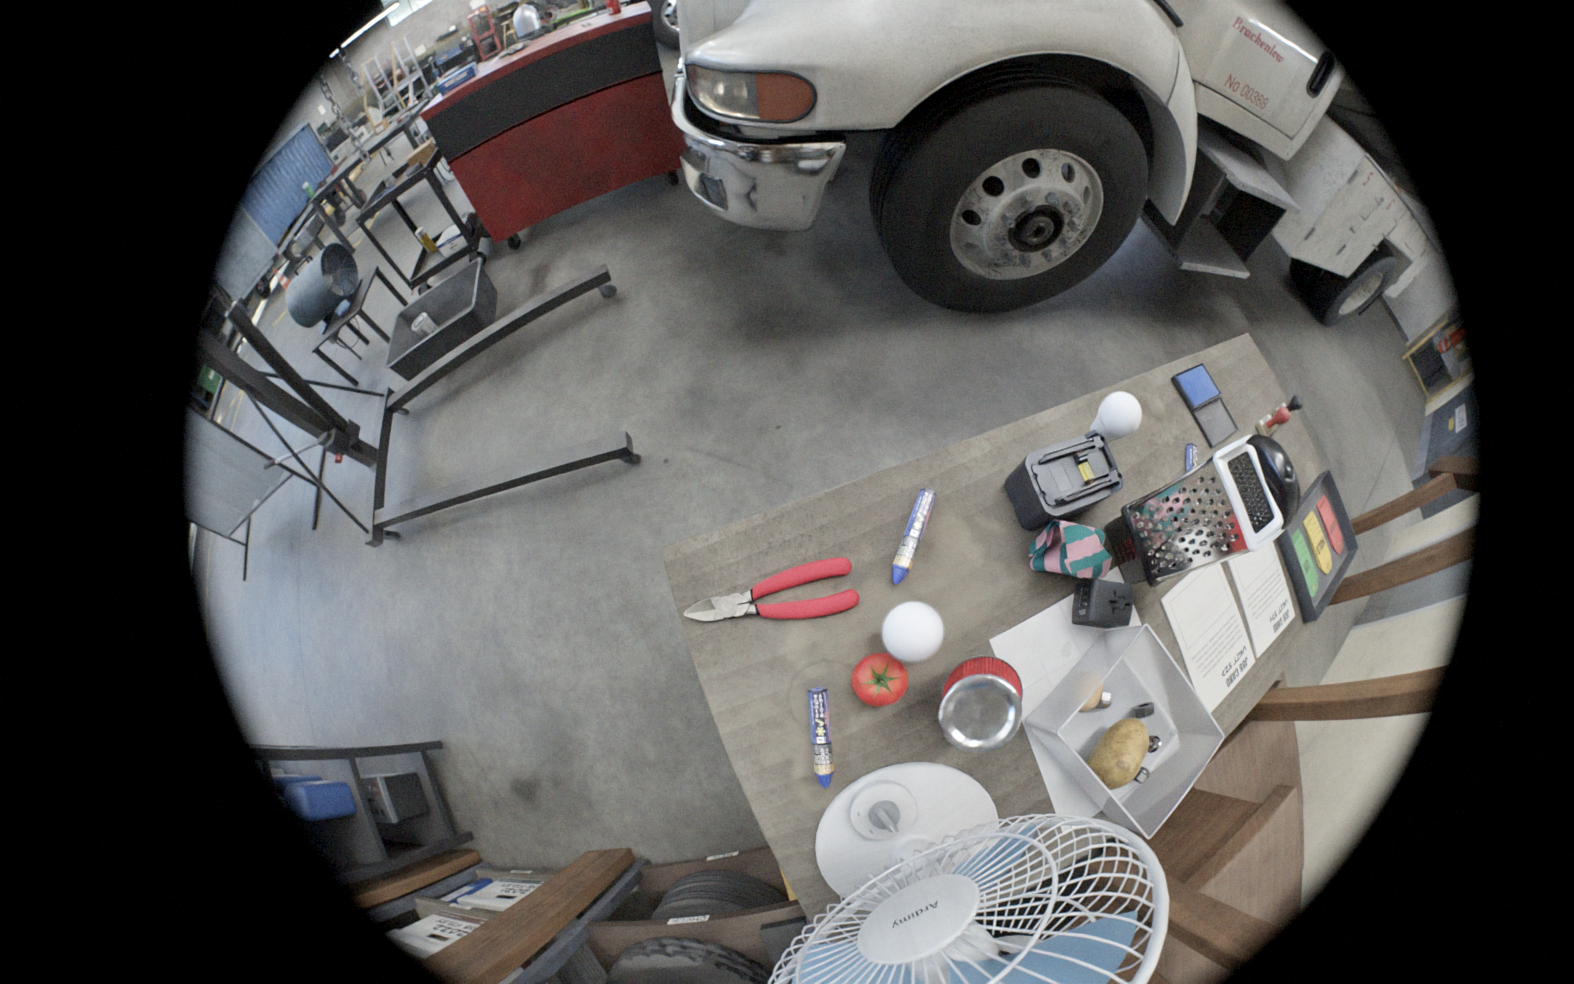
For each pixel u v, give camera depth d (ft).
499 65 3.366
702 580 1.636
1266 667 1.413
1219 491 1.245
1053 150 3.275
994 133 3.059
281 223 6.398
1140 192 3.669
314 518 4.246
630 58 4.257
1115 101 4.368
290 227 7.375
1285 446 1.919
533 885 2.452
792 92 2.584
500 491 4.285
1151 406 1.976
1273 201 3.127
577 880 2.322
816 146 3.029
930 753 1.394
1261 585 1.576
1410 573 0.956
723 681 1.492
